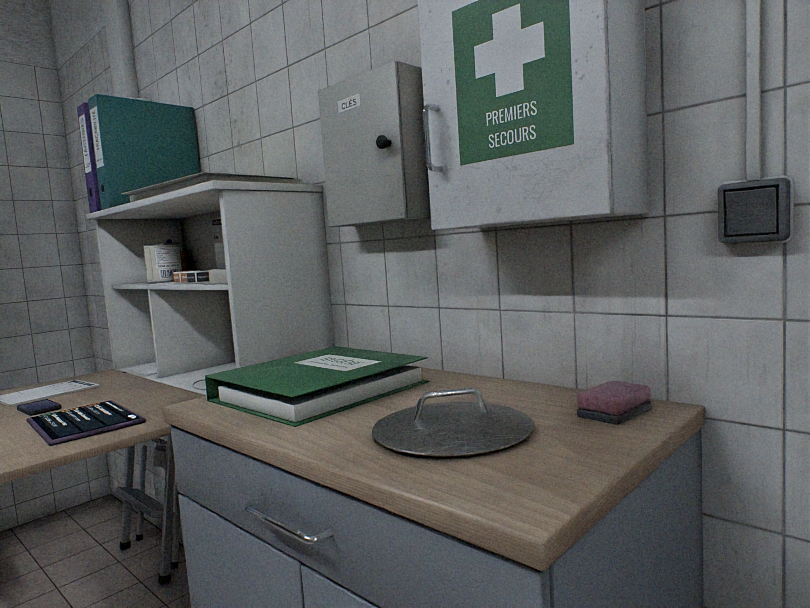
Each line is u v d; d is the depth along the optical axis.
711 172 0.786
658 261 0.850
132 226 1.800
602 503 0.573
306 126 1.393
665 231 0.839
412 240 1.194
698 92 0.785
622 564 0.630
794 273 0.734
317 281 1.375
